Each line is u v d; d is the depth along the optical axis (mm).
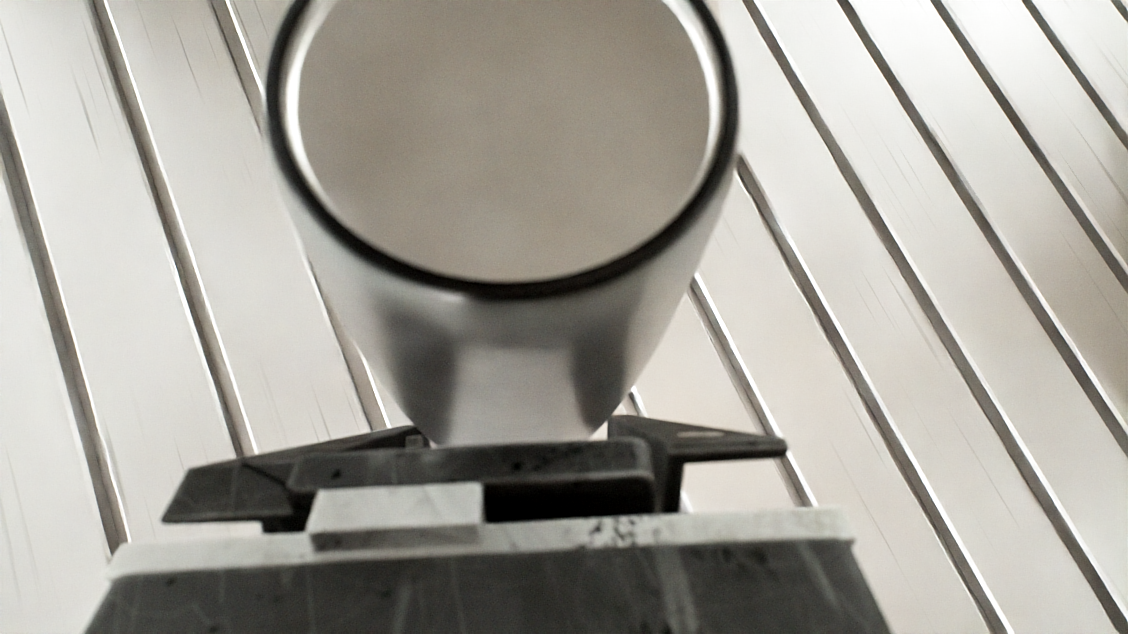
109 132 330
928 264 359
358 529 84
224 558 86
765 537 86
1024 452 336
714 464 316
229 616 79
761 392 328
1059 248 370
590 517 94
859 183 372
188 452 293
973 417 337
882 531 316
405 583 82
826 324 352
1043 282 363
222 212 325
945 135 383
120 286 310
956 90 393
